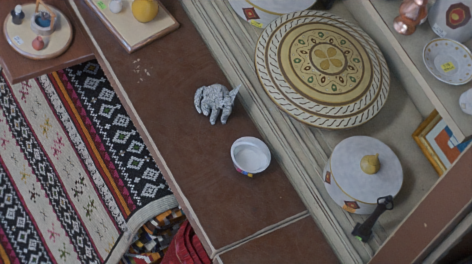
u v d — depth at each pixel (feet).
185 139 6.571
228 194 6.445
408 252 5.772
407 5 5.313
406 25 5.411
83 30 6.866
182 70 6.835
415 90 6.934
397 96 6.996
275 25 6.699
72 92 7.669
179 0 7.144
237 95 6.845
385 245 5.950
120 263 8.077
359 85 6.548
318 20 6.771
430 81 5.322
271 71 6.484
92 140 7.557
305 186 6.504
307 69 6.494
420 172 6.724
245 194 6.475
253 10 6.879
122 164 7.422
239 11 6.971
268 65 6.505
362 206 6.345
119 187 7.407
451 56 5.423
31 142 8.511
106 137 7.506
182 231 6.675
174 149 6.514
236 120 6.739
